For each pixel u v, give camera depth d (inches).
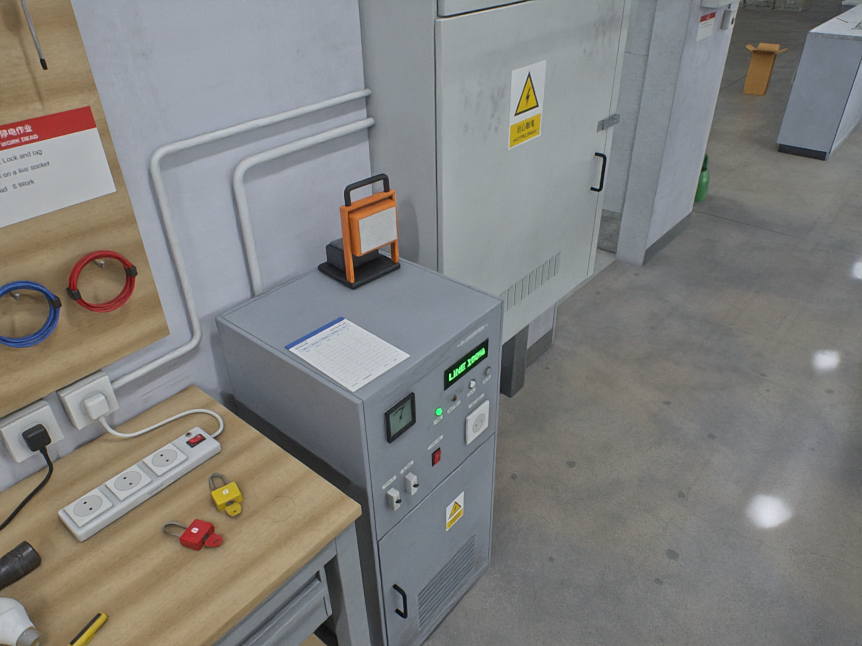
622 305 127.48
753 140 212.01
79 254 44.01
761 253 145.01
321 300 56.06
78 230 43.39
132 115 44.12
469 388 56.37
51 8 37.70
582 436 96.60
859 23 187.67
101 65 41.47
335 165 60.31
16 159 39.01
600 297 130.17
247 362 53.55
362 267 59.71
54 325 43.03
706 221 159.78
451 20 51.80
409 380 48.46
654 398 103.65
